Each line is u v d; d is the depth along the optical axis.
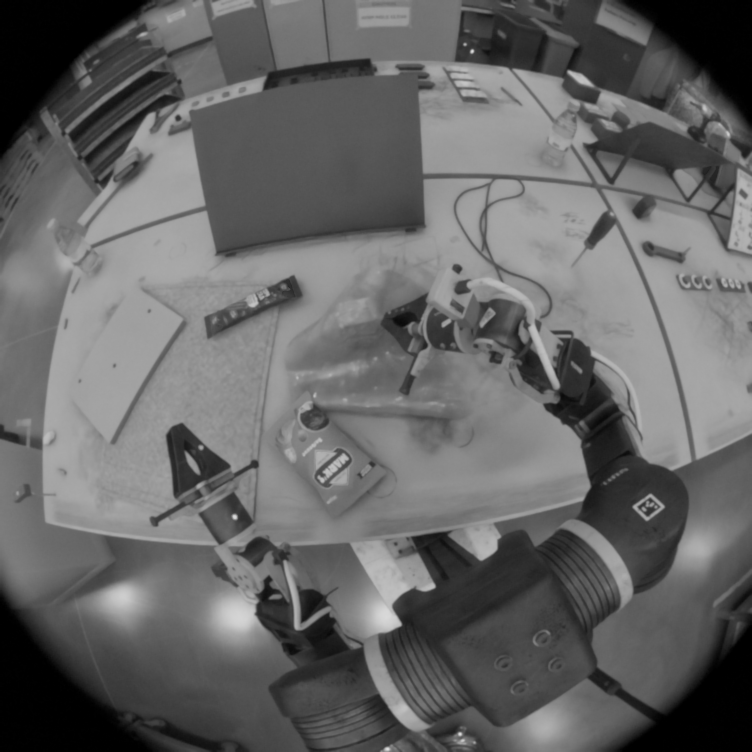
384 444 0.593
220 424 0.597
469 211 0.742
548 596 0.187
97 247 0.743
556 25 1.788
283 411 0.609
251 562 0.356
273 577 0.357
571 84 0.928
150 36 0.832
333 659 0.223
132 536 0.531
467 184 0.770
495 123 0.862
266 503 0.562
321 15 1.450
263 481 0.573
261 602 0.387
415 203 0.681
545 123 0.880
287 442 0.551
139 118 1.287
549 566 0.230
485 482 0.572
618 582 0.200
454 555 0.476
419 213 0.695
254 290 0.676
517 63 1.919
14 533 0.691
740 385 0.618
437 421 0.604
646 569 0.205
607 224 0.523
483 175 0.792
